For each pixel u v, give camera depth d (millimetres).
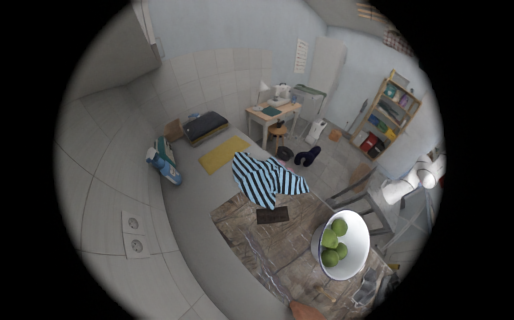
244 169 476
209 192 427
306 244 267
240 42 636
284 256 251
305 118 2400
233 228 329
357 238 185
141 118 506
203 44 498
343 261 165
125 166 233
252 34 613
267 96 1363
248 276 214
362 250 138
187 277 176
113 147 189
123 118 283
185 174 490
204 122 677
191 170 505
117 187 160
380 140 1247
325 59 1142
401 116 615
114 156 185
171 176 387
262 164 477
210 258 254
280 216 345
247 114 1295
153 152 309
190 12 230
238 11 367
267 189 400
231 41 591
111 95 183
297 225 319
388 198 274
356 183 665
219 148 596
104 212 81
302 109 2321
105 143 150
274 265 234
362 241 160
